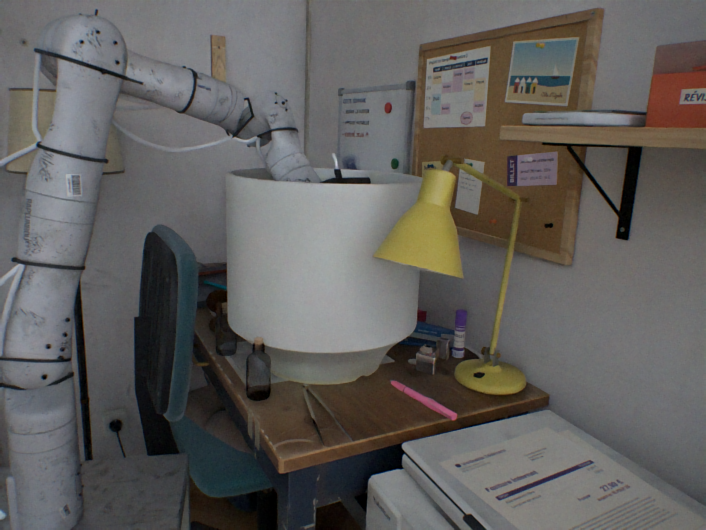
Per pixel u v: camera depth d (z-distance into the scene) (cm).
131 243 172.8
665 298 80.6
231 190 93.2
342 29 162.6
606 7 85.8
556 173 94.7
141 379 120.0
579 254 93.4
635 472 75.2
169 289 101.9
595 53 86.8
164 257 107.1
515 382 98.2
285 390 96.1
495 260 111.7
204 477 112.8
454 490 69.9
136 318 116.8
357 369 98.8
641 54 81.2
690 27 74.8
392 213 89.2
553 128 69.7
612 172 86.8
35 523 83.1
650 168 81.2
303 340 90.0
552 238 96.6
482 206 112.1
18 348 75.6
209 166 178.6
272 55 180.1
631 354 86.1
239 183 90.4
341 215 85.6
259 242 89.2
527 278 104.3
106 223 168.4
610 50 85.7
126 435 185.1
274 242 87.8
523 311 105.8
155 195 173.0
